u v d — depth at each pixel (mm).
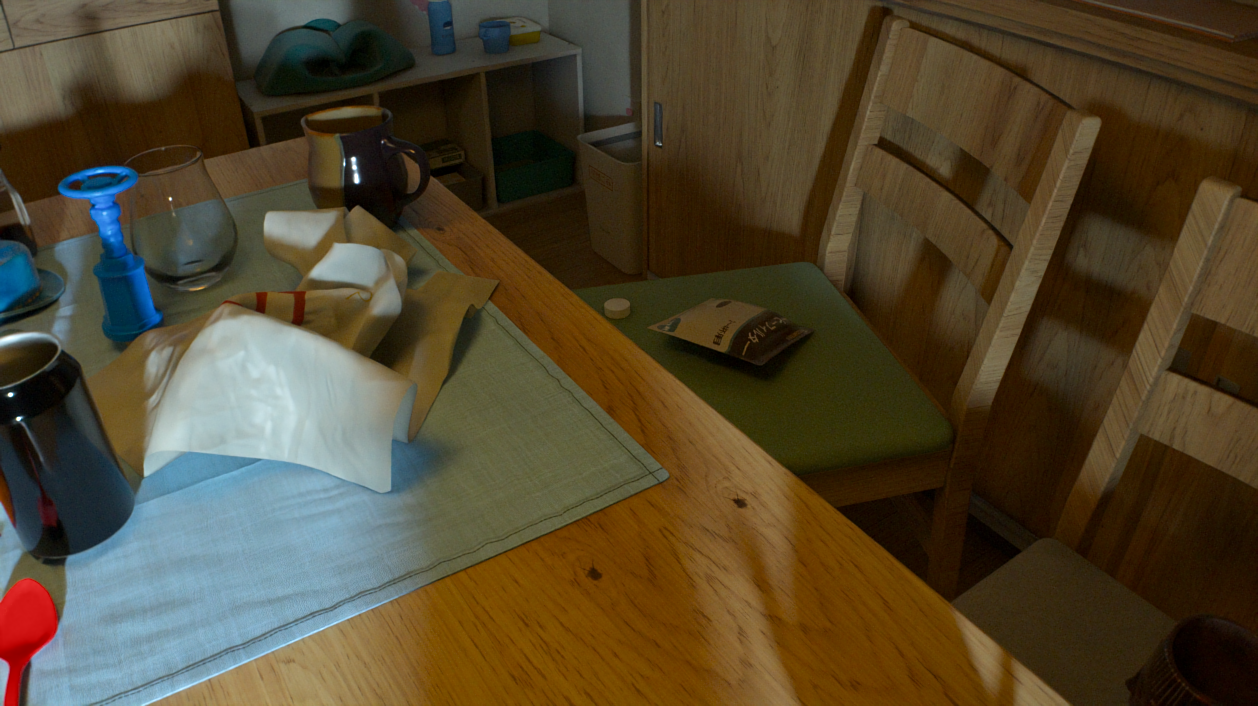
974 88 1029
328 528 504
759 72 1523
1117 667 721
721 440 569
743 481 537
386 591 465
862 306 1517
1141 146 1013
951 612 450
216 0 1765
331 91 2130
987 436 1365
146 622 445
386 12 2371
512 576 475
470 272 759
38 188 1734
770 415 1020
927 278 1372
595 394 611
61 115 1698
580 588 468
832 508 517
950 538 1110
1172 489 1095
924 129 1284
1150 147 1004
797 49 1427
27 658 414
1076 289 1151
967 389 987
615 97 2465
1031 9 1036
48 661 421
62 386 440
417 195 784
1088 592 795
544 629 446
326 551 489
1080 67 1047
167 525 505
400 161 792
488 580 473
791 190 1551
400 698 411
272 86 2096
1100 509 836
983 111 1013
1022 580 811
